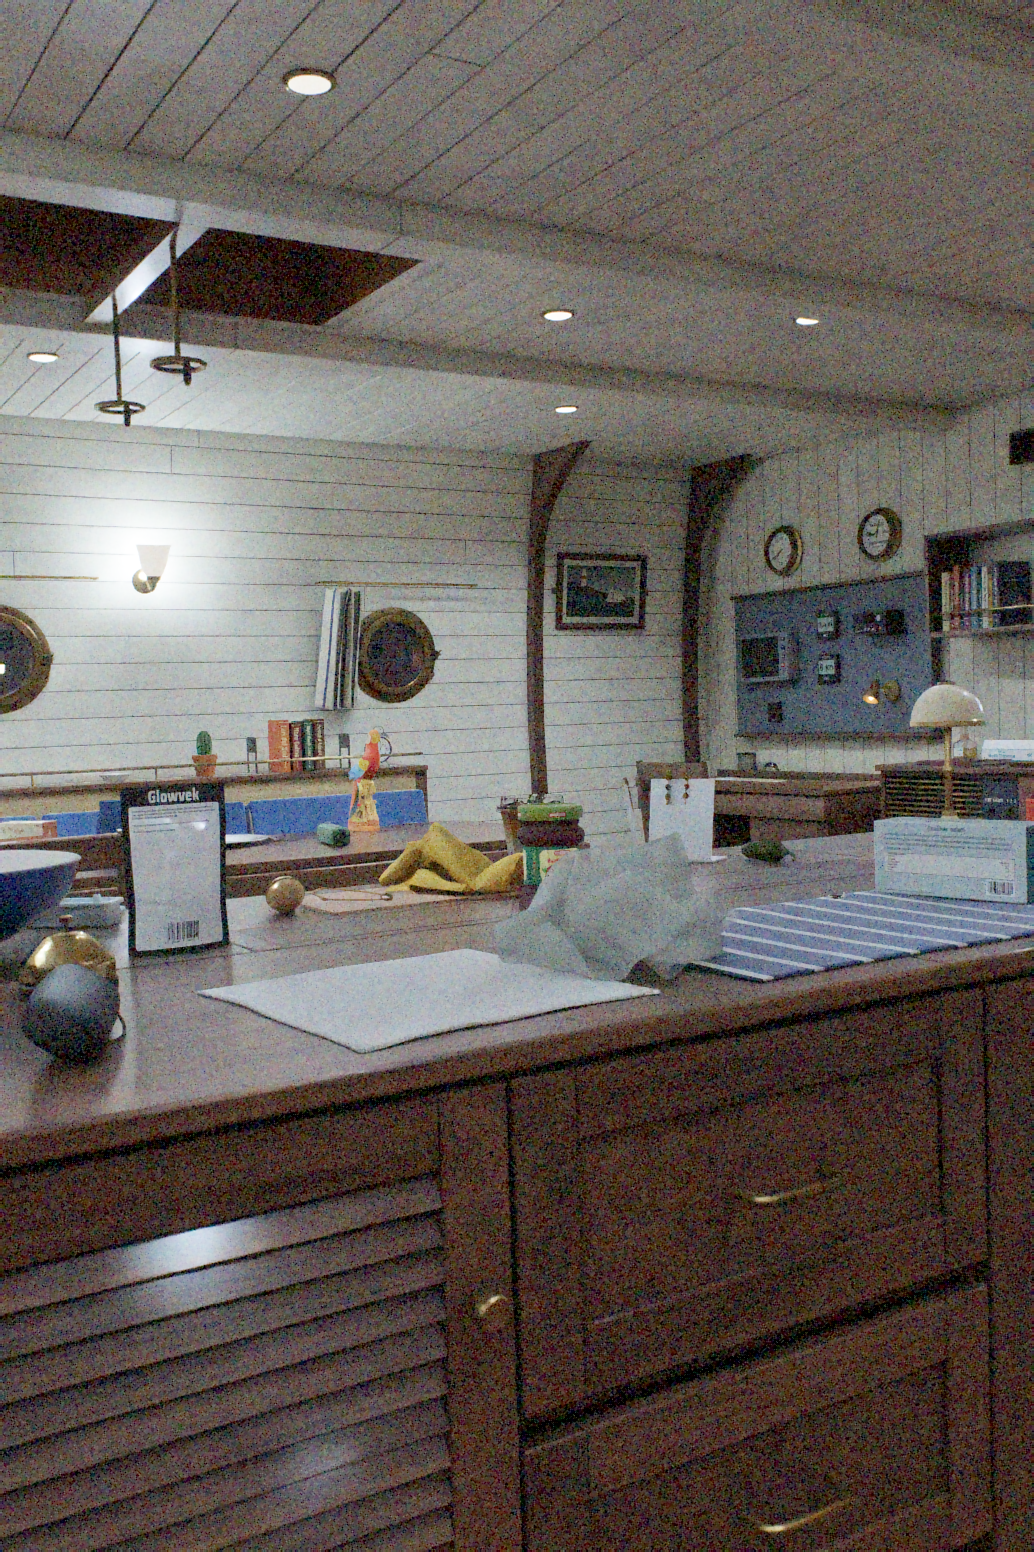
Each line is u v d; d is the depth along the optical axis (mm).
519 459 5632
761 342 4013
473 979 1208
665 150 2594
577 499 5816
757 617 5912
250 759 5188
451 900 1718
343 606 5178
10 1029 1083
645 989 1136
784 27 1991
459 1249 972
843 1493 1138
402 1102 947
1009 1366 1280
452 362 3956
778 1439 1143
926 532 5165
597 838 5984
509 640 5751
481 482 5564
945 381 4587
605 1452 1044
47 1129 819
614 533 5948
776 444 5610
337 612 5170
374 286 3433
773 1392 1130
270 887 1665
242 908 1730
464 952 1332
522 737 5807
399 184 2715
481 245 2901
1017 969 1264
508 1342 995
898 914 1489
